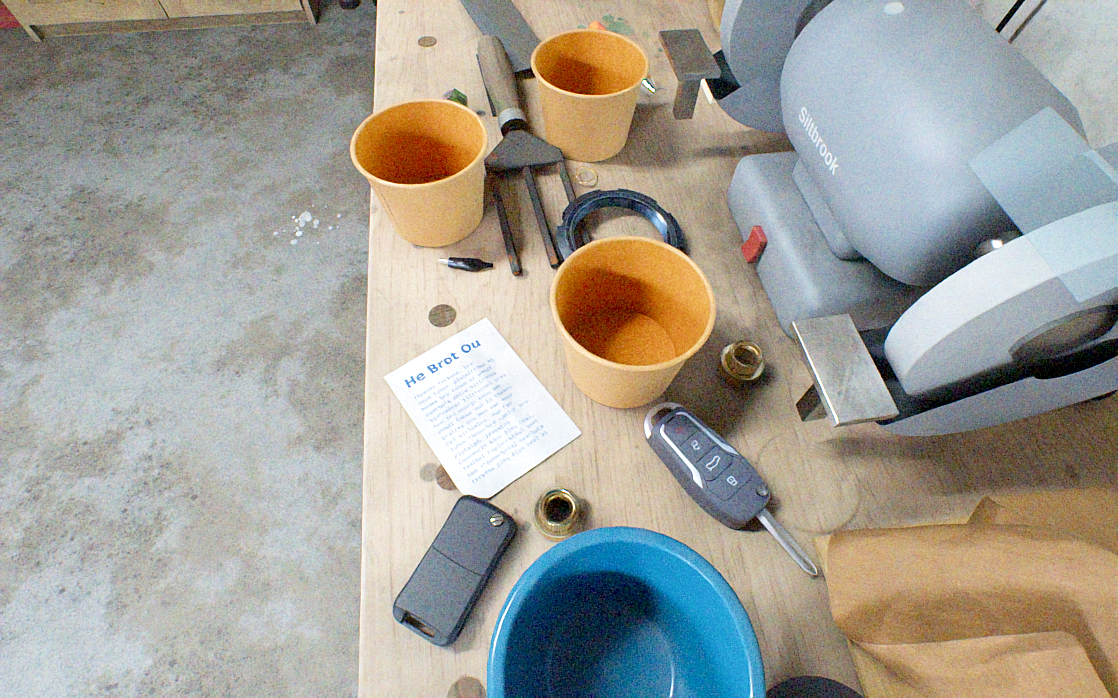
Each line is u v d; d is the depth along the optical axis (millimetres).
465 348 399
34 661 1045
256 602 1107
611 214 475
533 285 433
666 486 352
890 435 374
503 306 422
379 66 580
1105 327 265
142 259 1560
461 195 412
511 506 342
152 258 1562
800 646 306
